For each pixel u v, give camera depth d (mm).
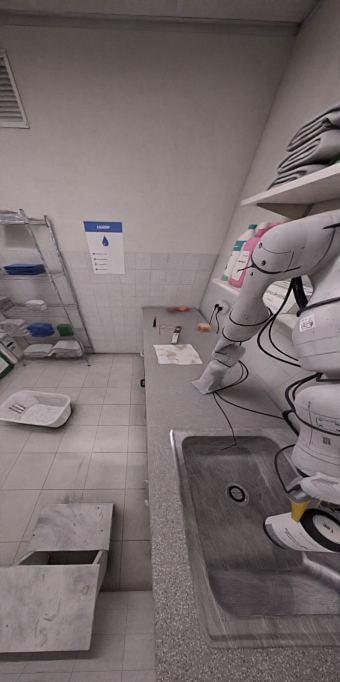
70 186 1089
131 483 1180
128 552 920
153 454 579
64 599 548
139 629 610
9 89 812
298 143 493
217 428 663
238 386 857
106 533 825
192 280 1611
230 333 452
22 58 757
